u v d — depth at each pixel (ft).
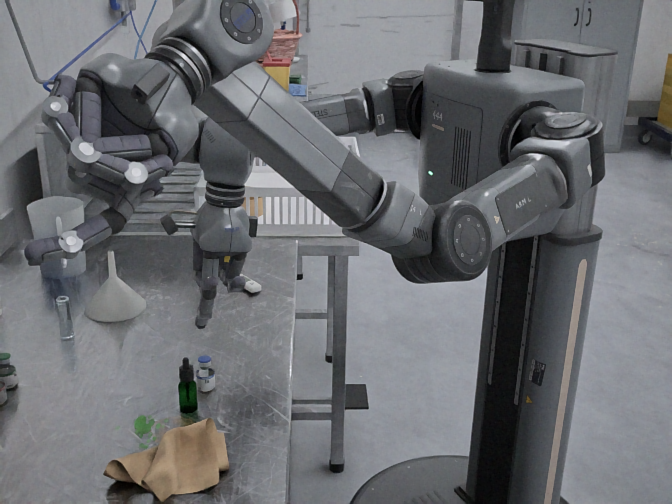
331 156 2.900
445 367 9.972
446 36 21.140
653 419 8.955
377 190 3.043
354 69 21.400
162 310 5.082
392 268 12.959
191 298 5.258
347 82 21.529
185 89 2.229
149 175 2.075
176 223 3.786
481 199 3.402
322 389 9.435
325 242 7.030
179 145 2.140
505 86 4.222
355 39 21.098
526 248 5.169
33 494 3.391
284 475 3.539
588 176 3.928
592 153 3.914
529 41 4.988
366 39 21.106
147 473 3.324
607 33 19.196
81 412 3.980
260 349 4.621
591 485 7.844
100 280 5.508
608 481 7.907
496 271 5.502
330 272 9.557
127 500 3.365
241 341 4.709
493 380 5.742
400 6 20.808
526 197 3.585
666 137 19.614
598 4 18.928
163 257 5.923
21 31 7.003
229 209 3.778
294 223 7.160
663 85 20.692
